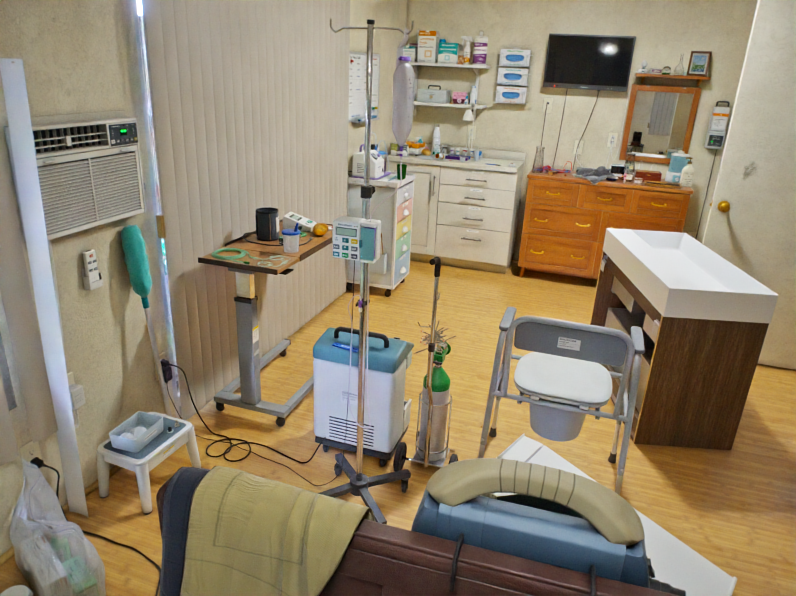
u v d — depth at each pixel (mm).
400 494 2355
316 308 3950
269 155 3080
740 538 2200
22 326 1827
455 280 4794
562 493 855
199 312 2707
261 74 2882
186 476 959
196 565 921
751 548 2154
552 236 4699
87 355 2178
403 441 2692
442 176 4824
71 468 2106
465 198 4781
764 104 3128
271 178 3132
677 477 2529
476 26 4787
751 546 2163
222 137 2659
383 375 2328
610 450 2695
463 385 3198
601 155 4813
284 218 2987
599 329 1989
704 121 4497
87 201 2000
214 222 2707
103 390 2283
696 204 4709
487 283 4761
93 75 2006
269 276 3271
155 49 2181
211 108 2551
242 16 2659
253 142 2916
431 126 5174
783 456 2703
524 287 4711
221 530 912
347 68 3819
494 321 4040
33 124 1813
